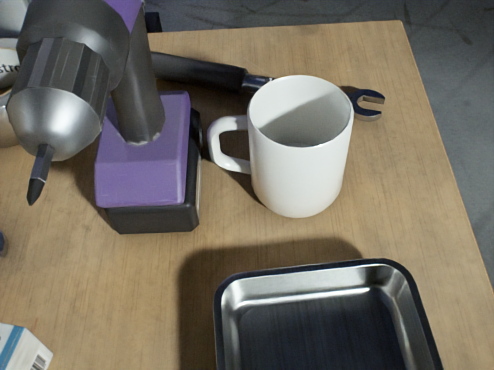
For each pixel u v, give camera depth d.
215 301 0.370
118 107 0.372
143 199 0.378
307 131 0.466
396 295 0.392
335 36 0.595
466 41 1.958
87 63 0.231
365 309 0.393
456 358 0.370
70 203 0.468
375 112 0.497
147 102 0.372
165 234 0.444
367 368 0.367
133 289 0.414
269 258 0.425
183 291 0.411
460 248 0.423
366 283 0.400
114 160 0.380
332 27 0.605
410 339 0.371
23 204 0.470
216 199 0.464
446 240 0.428
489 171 1.585
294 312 0.394
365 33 0.596
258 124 0.434
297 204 0.426
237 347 0.379
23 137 0.215
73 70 0.222
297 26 0.609
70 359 0.382
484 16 2.045
